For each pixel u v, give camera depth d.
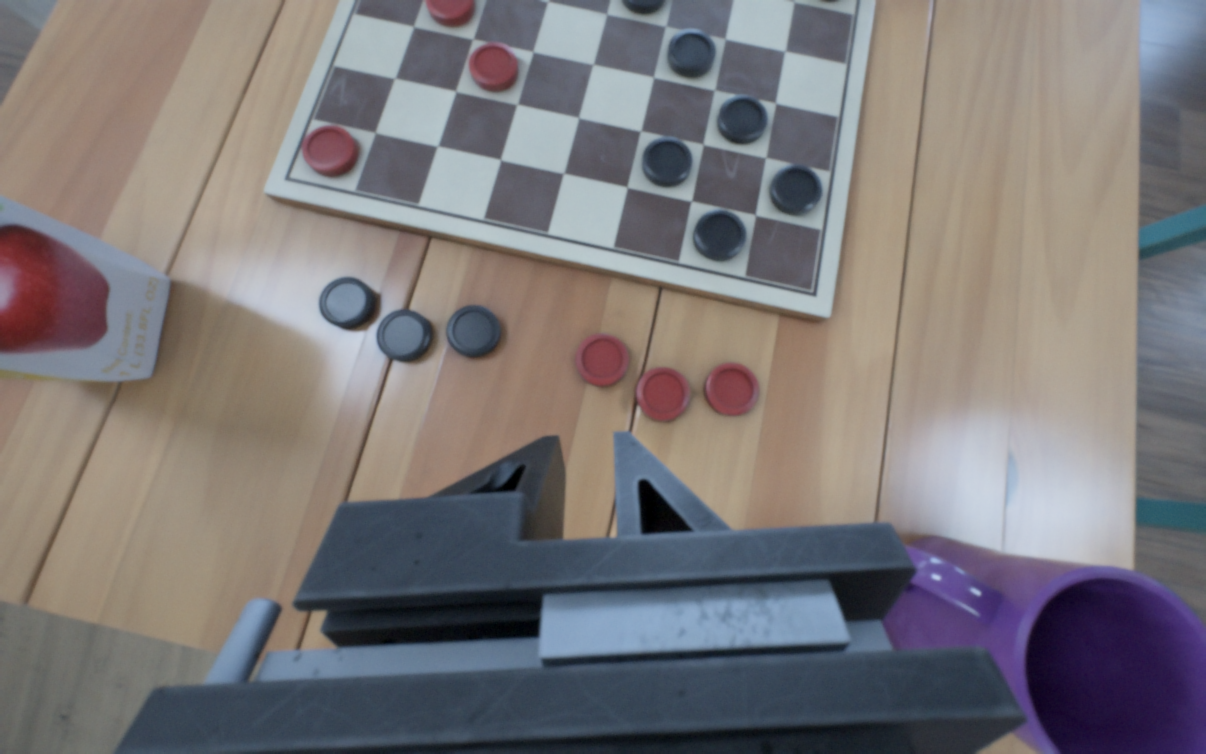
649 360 0.296
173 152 0.316
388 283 0.302
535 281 0.304
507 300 0.301
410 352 0.286
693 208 0.303
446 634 0.076
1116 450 0.291
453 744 0.054
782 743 0.055
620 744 0.055
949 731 0.056
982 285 0.310
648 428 0.288
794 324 0.302
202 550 0.270
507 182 0.304
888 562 0.066
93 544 0.269
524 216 0.299
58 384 0.286
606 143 0.310
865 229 0.316
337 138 0.299
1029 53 0.345
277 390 0.288
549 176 0.305
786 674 0.057
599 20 0.328
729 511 0.280
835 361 0.298
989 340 0.303
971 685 0.055
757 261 0.297
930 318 0.305
